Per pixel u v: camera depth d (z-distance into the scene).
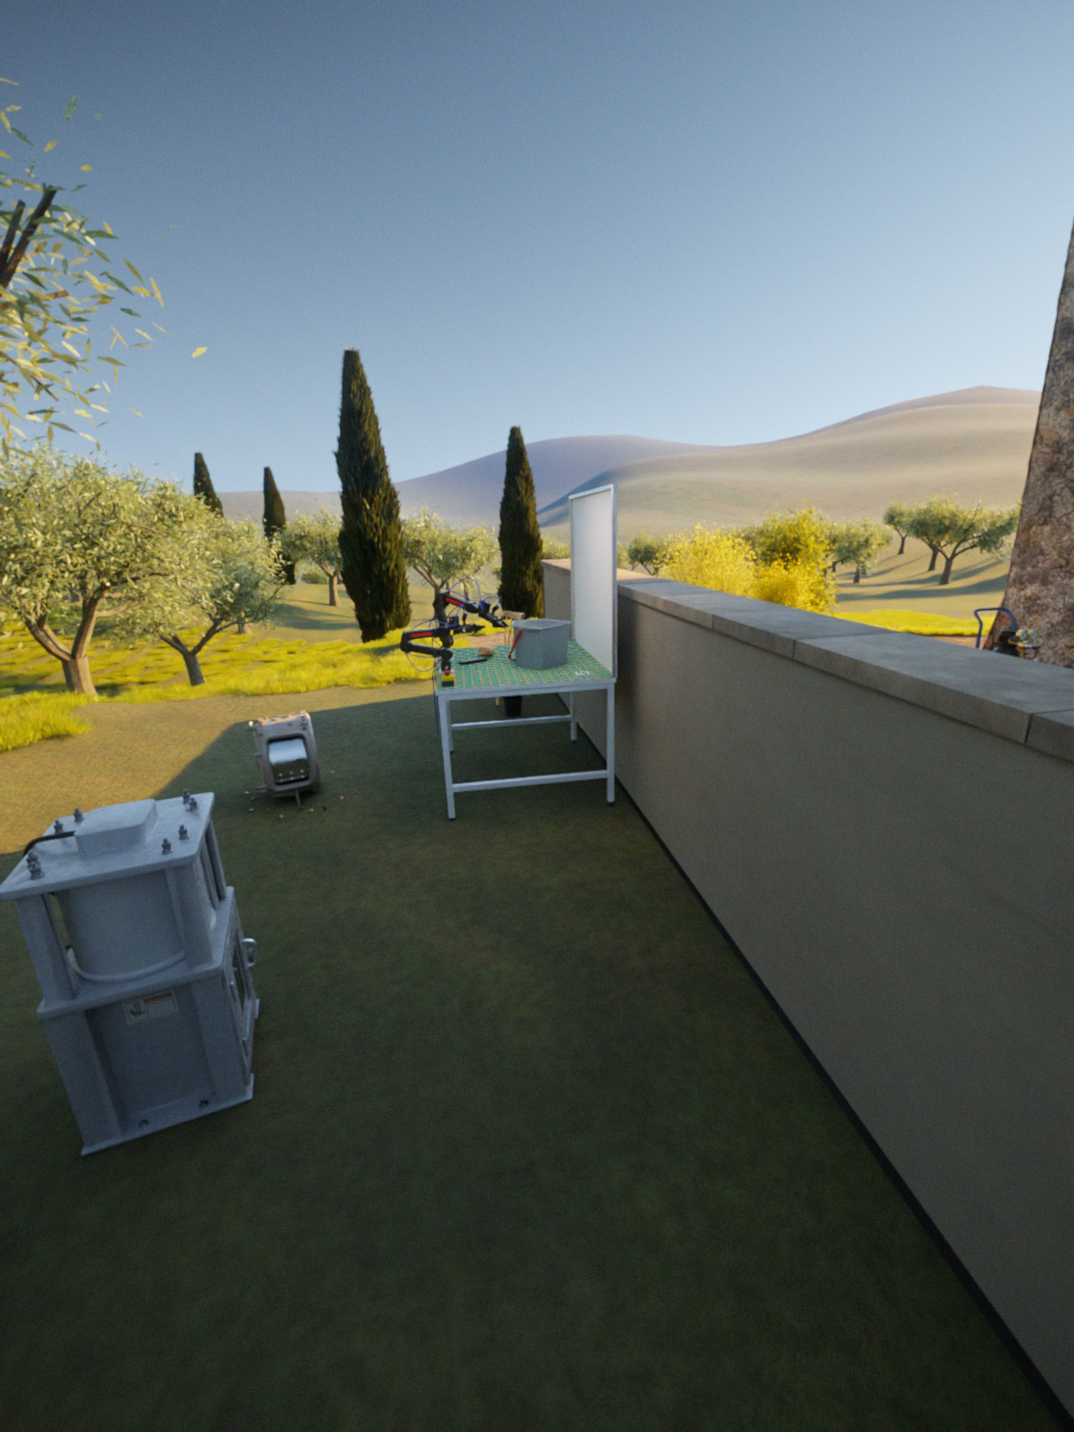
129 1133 1.743
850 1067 1.751
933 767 1.353
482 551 25.903
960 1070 1.346
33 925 1.513
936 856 1.365
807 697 1.816
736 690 2.270
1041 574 5.452
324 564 26.525
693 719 2.705
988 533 30.502
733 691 2.295
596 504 3.614
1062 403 5.151
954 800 1.303
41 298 2.846
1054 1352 1.171
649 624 3.197
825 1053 1.873
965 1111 1.341
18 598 7.585
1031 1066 1.170
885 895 1.544
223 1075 1.803
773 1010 2.255
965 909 1.297
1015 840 1.165
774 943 2.137
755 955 2.290
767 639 1.977
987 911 1.242
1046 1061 1.138
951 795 1.309
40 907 1.508
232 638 20.237
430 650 3.660
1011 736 1.133
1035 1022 1.154
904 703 1.425
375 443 14.126
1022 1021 1.182
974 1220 1.341
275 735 3.704
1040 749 1.078
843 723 1.656
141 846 1.651
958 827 1.298
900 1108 1.552
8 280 2.735
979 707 1.199
